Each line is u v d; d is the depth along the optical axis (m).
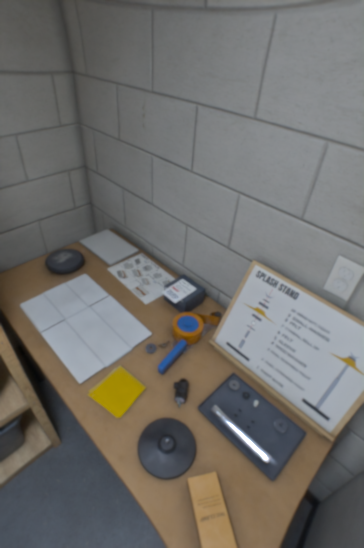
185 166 1.023
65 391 0.890
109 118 1.210
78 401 0.869
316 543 1.080
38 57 1.155
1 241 1.412
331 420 0.821
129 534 1.234
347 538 0.876
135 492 0.707
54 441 1.421
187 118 0.930
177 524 0.667
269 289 0.920
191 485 0.691
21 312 1.110
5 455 1.330
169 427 0.809
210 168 0.949
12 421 1.204
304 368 0.863
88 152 1.441
